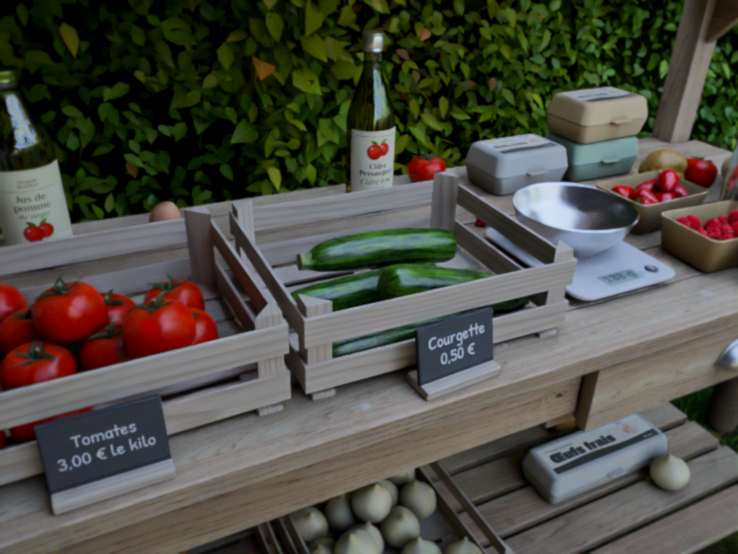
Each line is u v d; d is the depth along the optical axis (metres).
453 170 1.247
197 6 1.311
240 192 1.565
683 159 1.153
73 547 0.570
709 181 1.163
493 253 0.866
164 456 0.564
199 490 0.564
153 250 0.926
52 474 0.525
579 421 0.823
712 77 1.816
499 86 1.582
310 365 0.633
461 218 1.054
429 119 1.509
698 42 1.332
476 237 0.896
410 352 0.680
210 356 0.573
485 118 1.615
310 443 0.603
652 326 0.793
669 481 1.330
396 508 1.208
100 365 0.622
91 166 1.286
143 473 0.552
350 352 0.657
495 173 1.114
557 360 0.727
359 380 0.685
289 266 0.876
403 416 0.640
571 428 1.479
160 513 0.556
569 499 1.329
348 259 0.760
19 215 0.821
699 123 2.014
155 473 0.552
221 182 1.536
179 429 0.593
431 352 0.658
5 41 1.036
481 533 1.250
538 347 0.747
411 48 1.461
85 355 0.626
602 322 0.797
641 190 1.027
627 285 0.842
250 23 1.230
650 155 1.166
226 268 0.887
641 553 1.223
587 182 1.211
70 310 0.616
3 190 0.806
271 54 1.292
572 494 1.317
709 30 1.325
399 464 0.717
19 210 0.818
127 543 0.595
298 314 0.616
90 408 0.576
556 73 1.674
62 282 0.646
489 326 0.690
